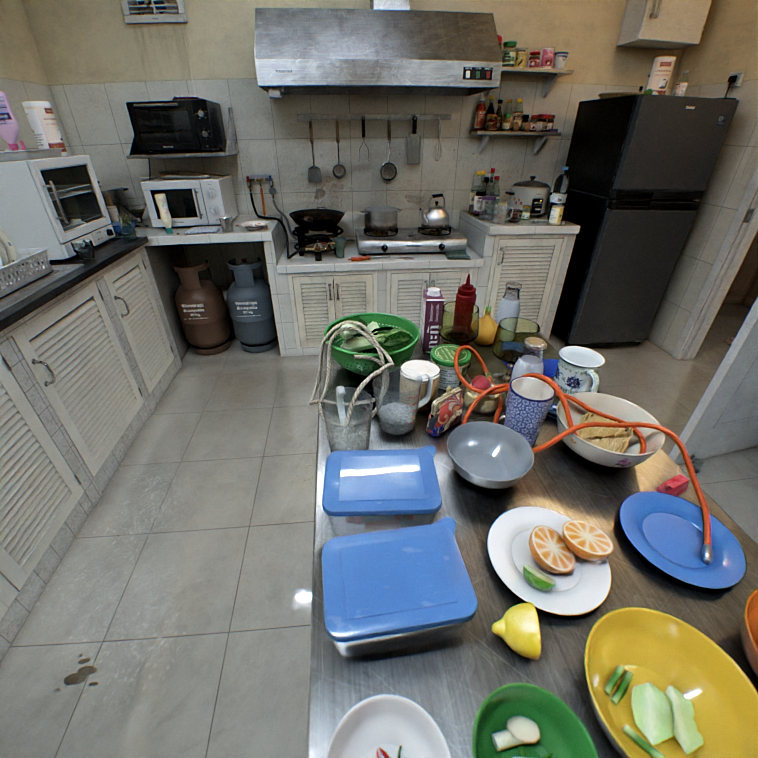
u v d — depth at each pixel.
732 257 2.228
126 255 1.950
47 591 1.283
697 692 0.391
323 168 2.583
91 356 1.636
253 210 2.684
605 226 2.260
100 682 1.062
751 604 0.439
